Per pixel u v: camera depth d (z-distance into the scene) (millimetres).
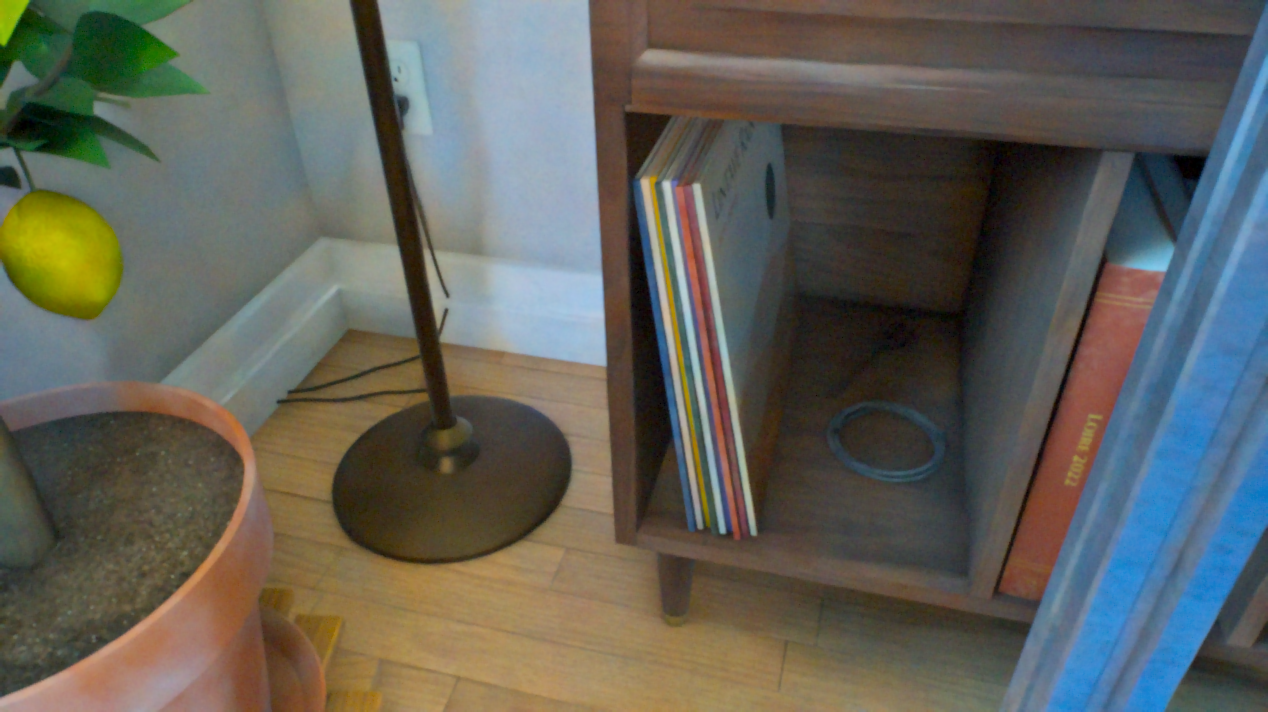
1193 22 419
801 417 868
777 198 847
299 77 1100
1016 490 624
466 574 927
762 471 772
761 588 903
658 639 858
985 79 458
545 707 803
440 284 1211
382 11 1021
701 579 914
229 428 626
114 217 891
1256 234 213
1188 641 292
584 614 883
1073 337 547
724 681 820
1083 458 604
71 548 565
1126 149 477
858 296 1023
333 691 746
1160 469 257
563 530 972
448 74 1045
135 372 945
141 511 590
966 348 911
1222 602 280
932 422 857
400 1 1009
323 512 1002
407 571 932
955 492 783
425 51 1036
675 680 822
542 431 1070
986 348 781
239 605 558
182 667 521
